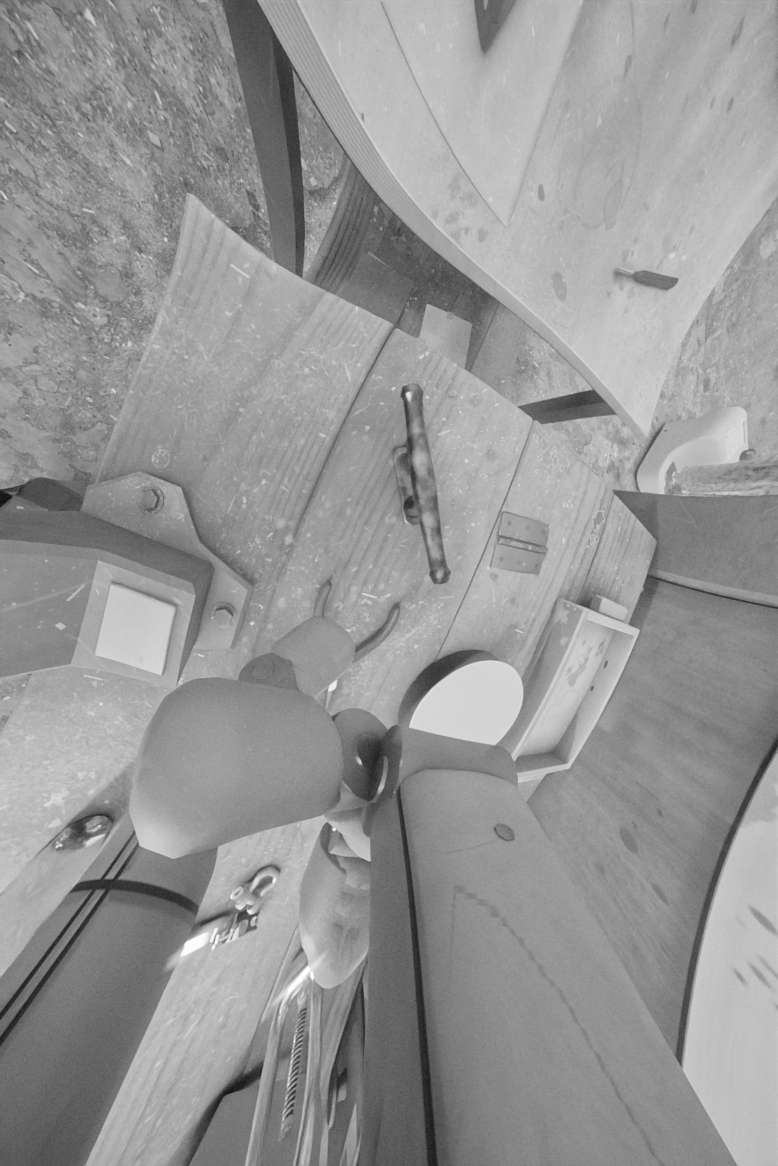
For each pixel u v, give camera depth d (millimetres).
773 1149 298
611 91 349
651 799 379
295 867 358
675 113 386
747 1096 305
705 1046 319
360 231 731
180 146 759
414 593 327
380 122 271
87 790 250
